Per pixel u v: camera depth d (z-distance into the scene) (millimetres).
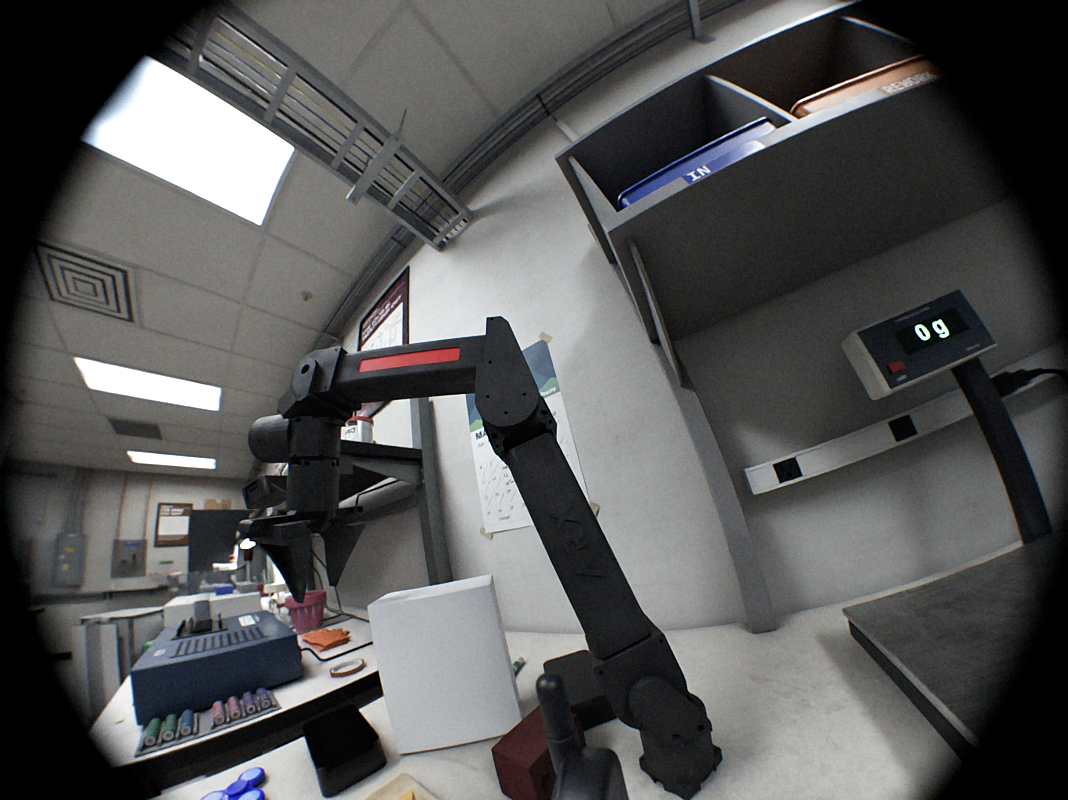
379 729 253
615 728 216
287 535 198
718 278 314
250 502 239
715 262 286
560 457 219
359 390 269
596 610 180
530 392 221
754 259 285
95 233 500
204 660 263
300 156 746
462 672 255
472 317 826
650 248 256
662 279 304
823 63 163
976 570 127
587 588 186
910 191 168
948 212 183
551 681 88
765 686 199
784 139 145
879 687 128
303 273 1250
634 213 217
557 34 586
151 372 1307
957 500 203
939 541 210
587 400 564
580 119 730
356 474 745
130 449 1957
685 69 523
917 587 165
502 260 797
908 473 250
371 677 408
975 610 98
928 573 211
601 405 545
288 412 246
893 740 84
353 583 1042
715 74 204
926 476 234
